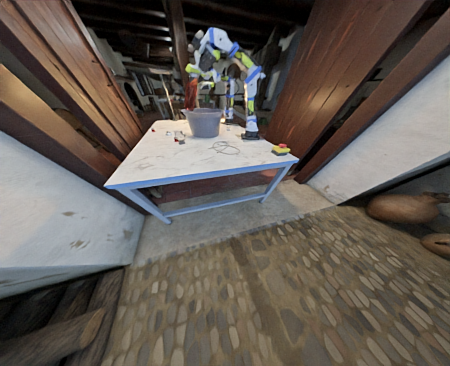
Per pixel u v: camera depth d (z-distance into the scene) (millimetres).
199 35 474
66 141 415
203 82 739
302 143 1181
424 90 590
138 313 544
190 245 791
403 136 678
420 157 643
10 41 321
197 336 497
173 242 804
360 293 618
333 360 459
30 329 463
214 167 538
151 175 474
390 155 739
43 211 377
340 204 1128
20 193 338
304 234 874
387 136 733
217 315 545
